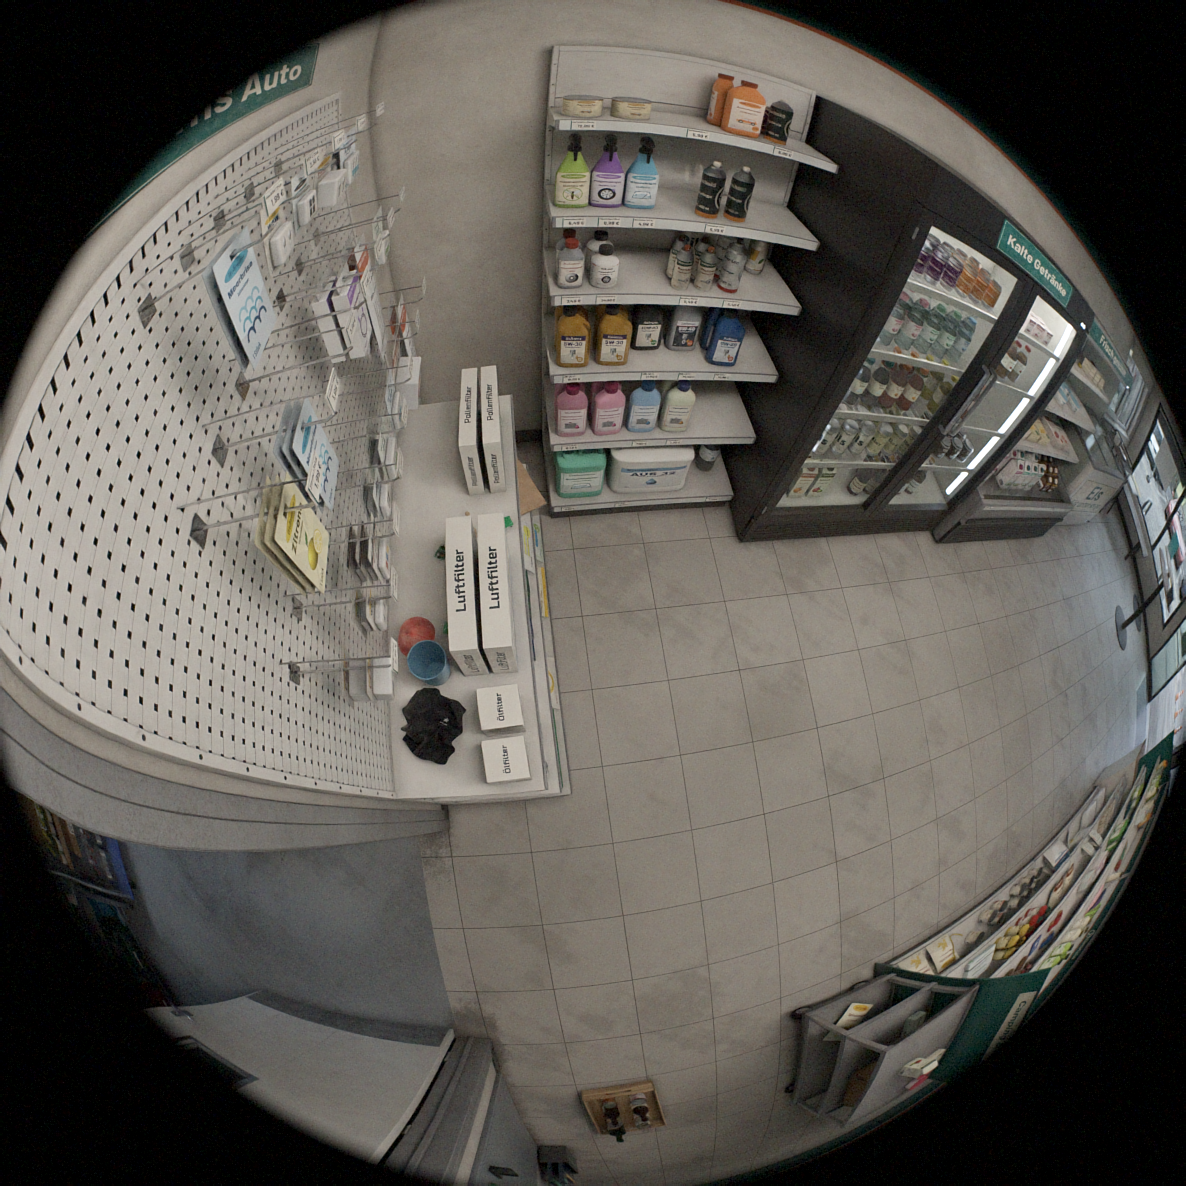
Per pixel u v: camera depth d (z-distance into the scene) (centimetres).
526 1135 101.7
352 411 100.6
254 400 55.8
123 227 12.0
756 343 174.8
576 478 209.2
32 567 14.4
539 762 111.9
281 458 47.9
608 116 87.4
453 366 197.7
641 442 192.7
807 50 47.0
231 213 35.1
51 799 12.0
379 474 87.7
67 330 10.5
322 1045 95.1
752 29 43.2
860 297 112.8
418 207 125.4
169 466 37.2
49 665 16.4
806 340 147.7
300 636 70.4
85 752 22.4
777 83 74.8
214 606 46.6
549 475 226.0
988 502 199.3
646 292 137.4
